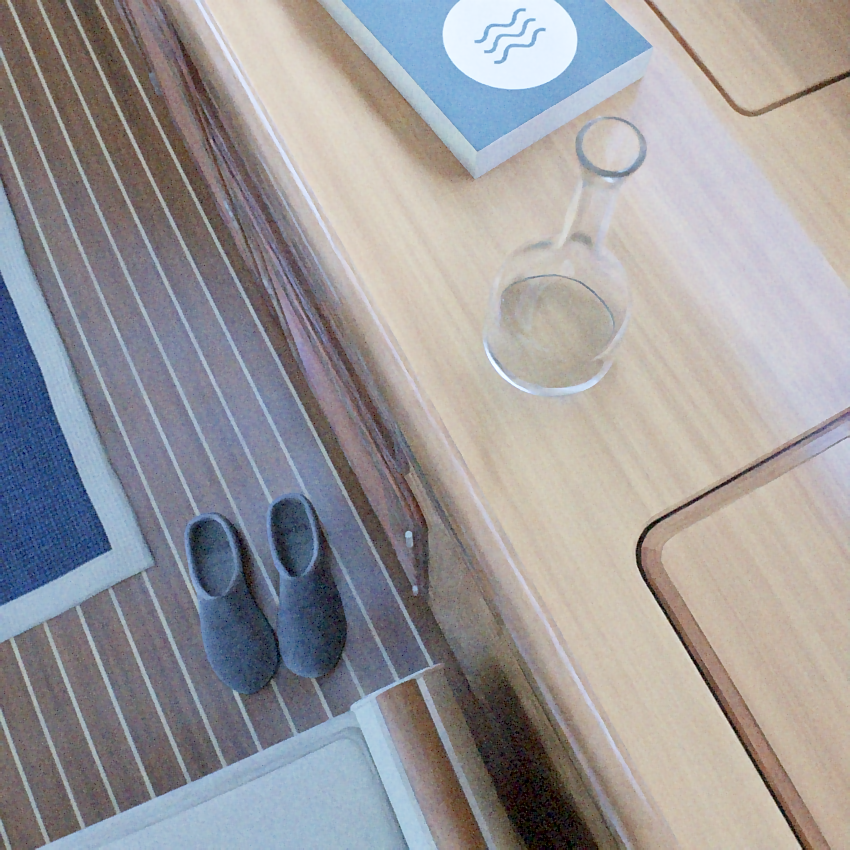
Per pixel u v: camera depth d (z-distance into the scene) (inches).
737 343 16.36
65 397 52.58
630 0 19.22
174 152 58.87
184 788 34.70
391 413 15.46
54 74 61.20
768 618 14.63
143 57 53.51
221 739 46.27
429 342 16.30
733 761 13.85
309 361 39.54
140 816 34.19
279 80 18.33
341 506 50.63
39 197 57.62
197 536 49.32
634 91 18.33
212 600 45.65
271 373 53.43
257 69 18.43
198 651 47.81
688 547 15.03
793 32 19.01
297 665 45.91
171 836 30.34
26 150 58.93
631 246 17.04
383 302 16.58
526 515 15.19
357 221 17.17
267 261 31.88
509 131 16.82
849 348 16.35
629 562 14.93
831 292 16.75
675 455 15.59
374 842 30.30
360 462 38.64
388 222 17.17
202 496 50.77
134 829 30.56
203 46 17.83
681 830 13.50
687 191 17.49
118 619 48.34
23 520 49.98
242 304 55.01
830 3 19.34
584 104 17.81
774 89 18.43
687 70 18.55
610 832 14.05
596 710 13.47
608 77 17.48
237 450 51.73
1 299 54.80
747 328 16.46
